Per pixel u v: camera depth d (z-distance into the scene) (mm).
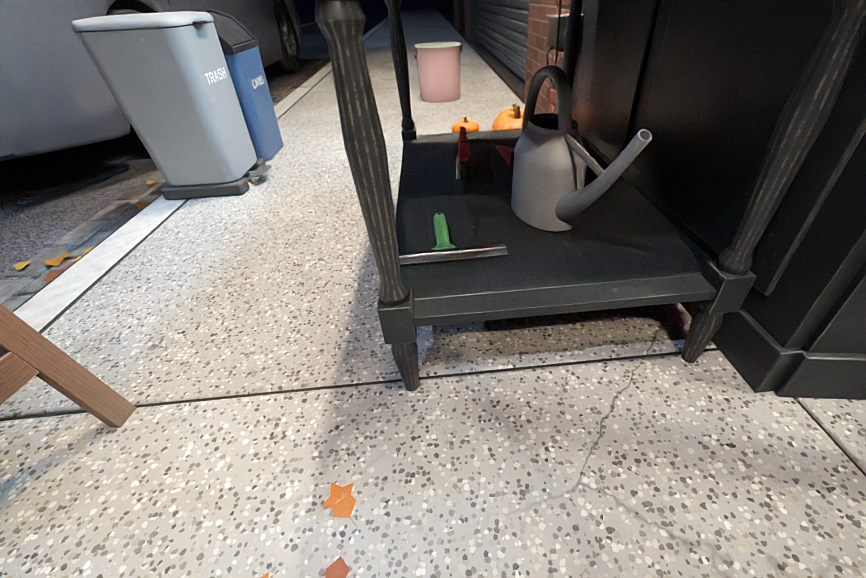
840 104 533
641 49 1012
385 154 483
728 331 782
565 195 770
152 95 1314
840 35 443
